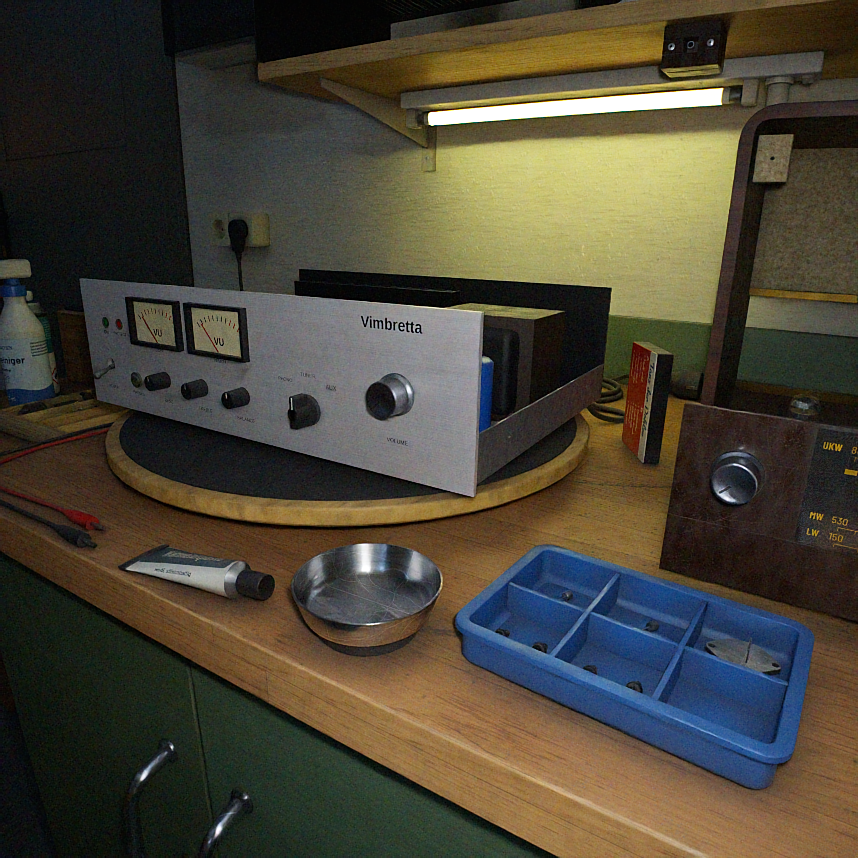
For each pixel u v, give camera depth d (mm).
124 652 467
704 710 281
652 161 836
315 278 806
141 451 502
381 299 730
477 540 446
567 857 251
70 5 1379
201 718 431
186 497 431
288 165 1165
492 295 681
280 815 409
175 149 1297
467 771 269
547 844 255
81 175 1516
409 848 344
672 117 809
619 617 351
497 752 262
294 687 320
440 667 314
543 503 509
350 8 885
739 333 747
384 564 376
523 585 369
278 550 426
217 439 536
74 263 1628
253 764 410
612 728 276
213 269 1346
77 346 1050
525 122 913
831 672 312
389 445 429
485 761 261
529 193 938
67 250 1631
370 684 301
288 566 406
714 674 290
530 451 521
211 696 415
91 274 1599
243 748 411
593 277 921
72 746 584
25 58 1520
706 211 818
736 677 284
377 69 724
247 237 1205
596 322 628
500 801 263
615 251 894
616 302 912
